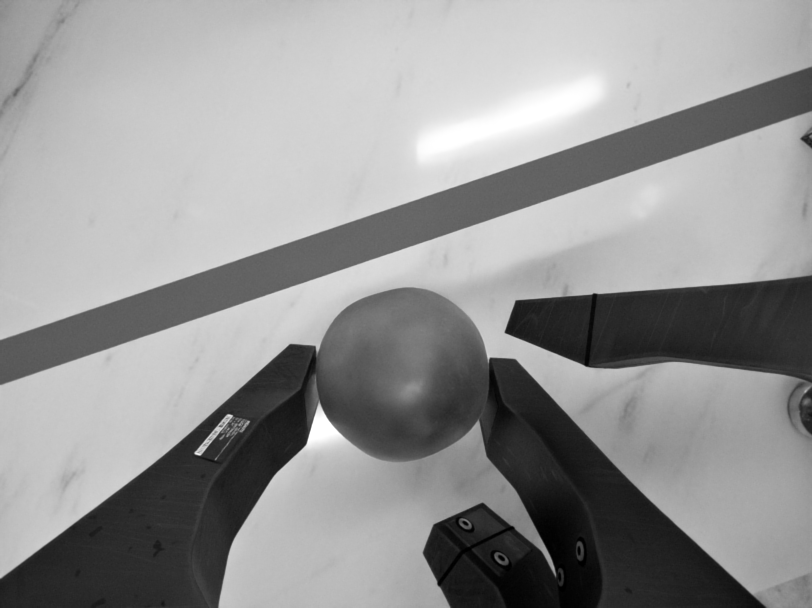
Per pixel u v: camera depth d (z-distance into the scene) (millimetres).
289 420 105
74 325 202
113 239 206
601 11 212
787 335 57
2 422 198
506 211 202
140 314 202
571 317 80
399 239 202
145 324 201
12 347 202
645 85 207
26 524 192
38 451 196
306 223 204
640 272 197
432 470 189
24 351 201
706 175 201
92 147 212
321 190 206
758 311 60
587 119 206
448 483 189
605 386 191
